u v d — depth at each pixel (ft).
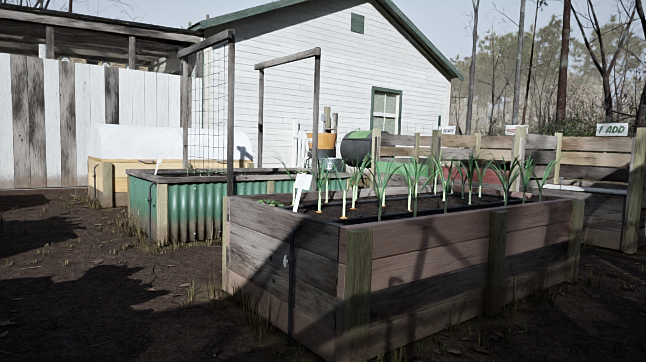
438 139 15.358
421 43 35.271
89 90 20.732
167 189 9.884
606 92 82.921
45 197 17.195
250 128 26.302
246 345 5.256
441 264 5.665
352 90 31.156
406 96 34.853
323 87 29.476
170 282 7.474
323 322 4.910
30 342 5.144
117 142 15.392
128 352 4.994
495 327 6.021
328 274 4.802
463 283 6.033
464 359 5.080
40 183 19.848
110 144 15.209
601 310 6.821
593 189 12.961
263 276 5.998
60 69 19.913
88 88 20.697
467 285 6.102
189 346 5.183
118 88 21.522
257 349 5.162
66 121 20.260
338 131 30.693
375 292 4.923
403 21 33.243
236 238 6.649
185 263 8.665
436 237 5.535
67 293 6.793
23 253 8.995
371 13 31.602
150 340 5.305
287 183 11.963
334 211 6.681
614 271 9.102
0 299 6.455
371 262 4.639
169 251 9.538
